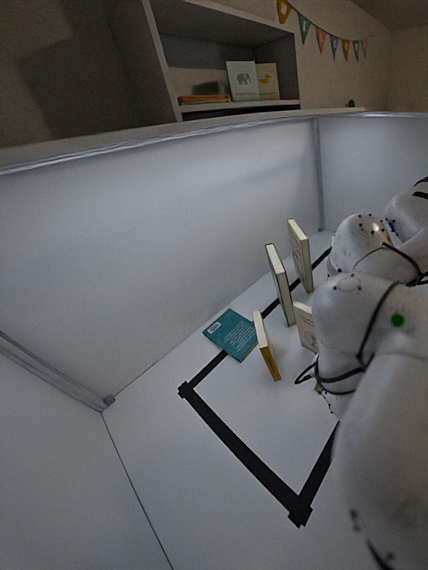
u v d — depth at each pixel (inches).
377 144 34.64
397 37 85.94
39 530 7.22
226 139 25.18
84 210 15.63
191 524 12.82
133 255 19.64
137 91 26.31
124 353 20.53
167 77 21.35
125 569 8.84
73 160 14.32
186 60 30.61
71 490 9.86
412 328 6.20
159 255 21.87
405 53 87.45
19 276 13.13
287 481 14.95
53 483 9.30
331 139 38.67
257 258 35.26
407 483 3.37
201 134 22.43
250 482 14.91
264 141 30.22
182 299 25.34
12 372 12.31
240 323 28.10
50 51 19.93
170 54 28.63
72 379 16.93
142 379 21.97
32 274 13.71
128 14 19.61
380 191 38.47
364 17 67.39
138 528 11.60
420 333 5.95
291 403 20.11
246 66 32.16
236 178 28.02
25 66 18.84
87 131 24.64
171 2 19.95
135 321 20.98
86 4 20.89
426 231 10.81
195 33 28.67
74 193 14.85
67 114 22.64
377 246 11.25
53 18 19.30
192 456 16.28
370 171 37.67
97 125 25.30
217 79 35.52
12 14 17.09
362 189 40.26
